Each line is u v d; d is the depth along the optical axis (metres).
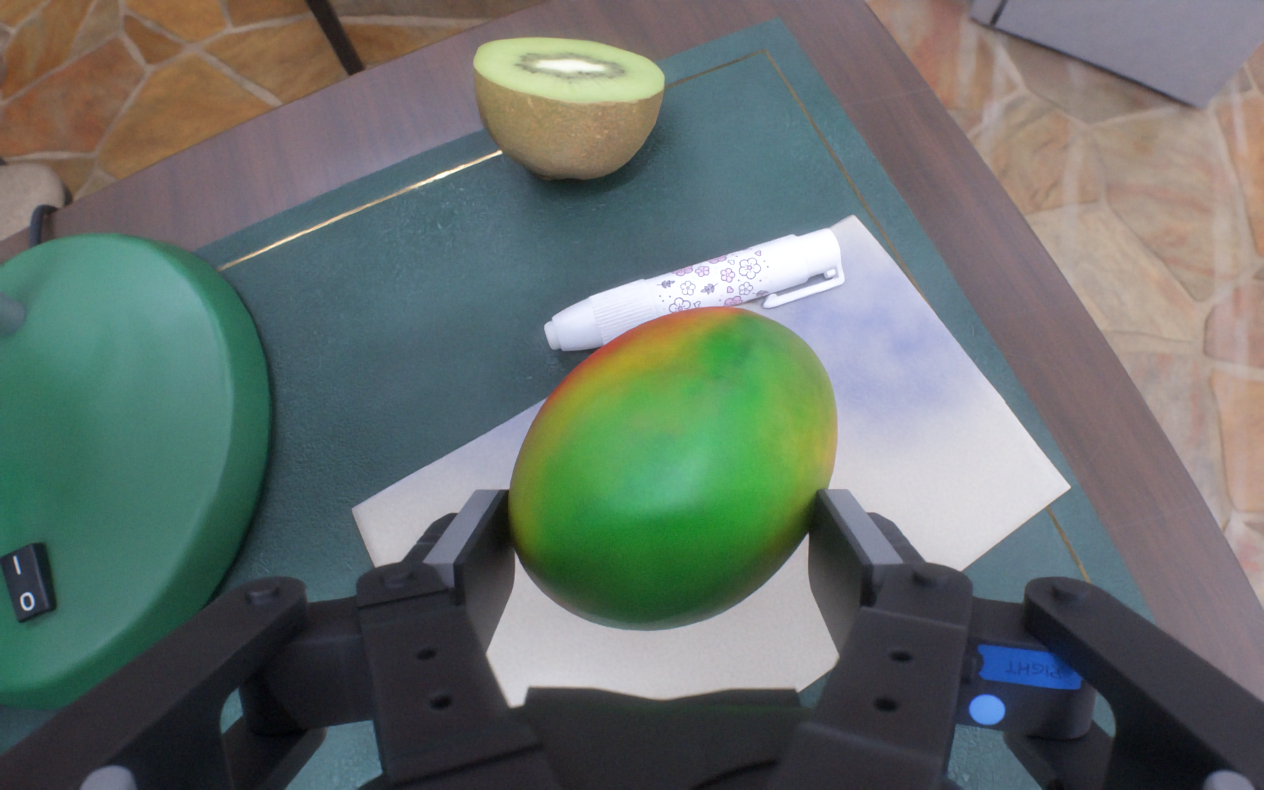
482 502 0.135
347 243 0.234
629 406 0.118
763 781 0.063
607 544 0.113
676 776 0.064
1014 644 0.090
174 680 0.076
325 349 0.221
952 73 1.188
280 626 0.091
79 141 1.286
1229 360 0.983
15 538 0.185
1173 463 0.191
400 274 0.228
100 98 1.320
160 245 0.224
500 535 0.136
